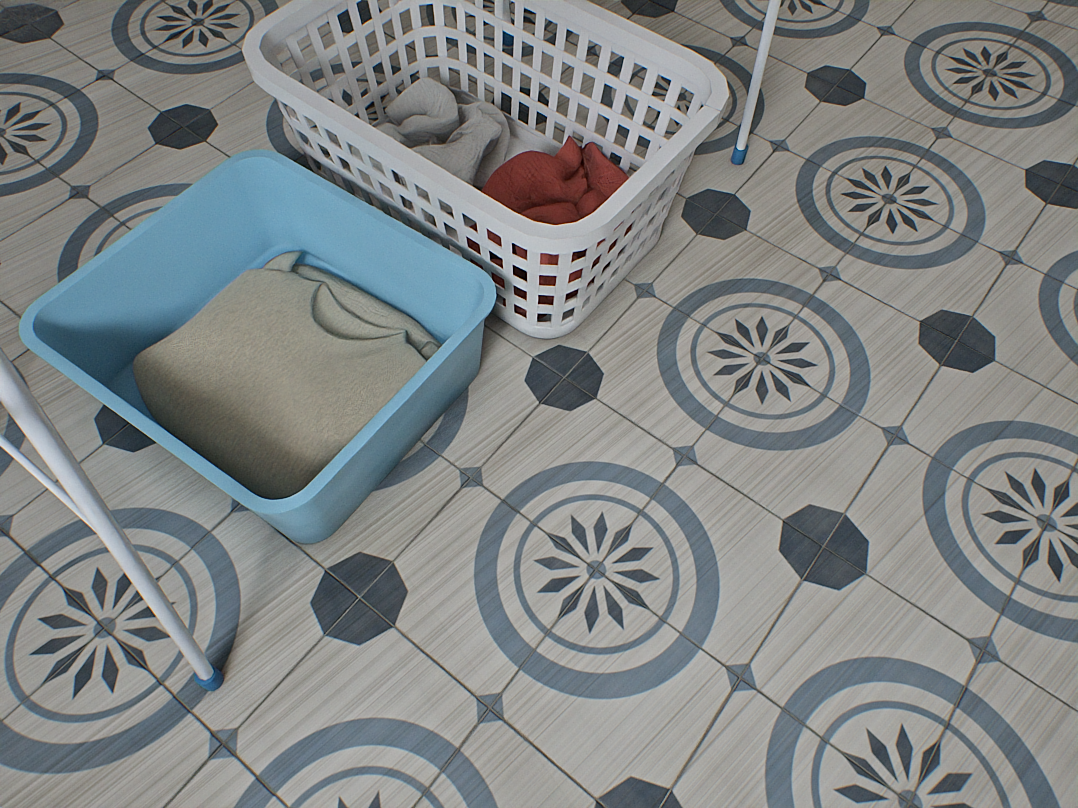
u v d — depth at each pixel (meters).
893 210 1.303
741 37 1.530
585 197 1.170
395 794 0.844
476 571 0.971
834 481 1.047
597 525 1.006
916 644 0.940
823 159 1.362
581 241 0.919
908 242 1.268
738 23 1.552
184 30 1.501
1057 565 0.995
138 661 0.910
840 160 1.361
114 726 0.873
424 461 1.047
